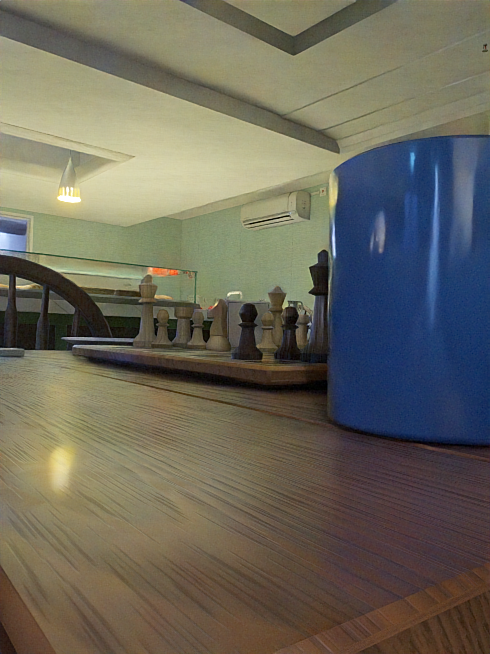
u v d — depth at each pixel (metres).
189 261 7.601
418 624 0.066
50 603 0.064
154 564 0.075
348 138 3.949
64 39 2.736
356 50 2.801
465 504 0.107
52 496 0.104
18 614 0.063
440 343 0.163
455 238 0.162
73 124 3.630
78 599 0.065
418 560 0.080
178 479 0.119
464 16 2.476
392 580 0.073
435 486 0.120
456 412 0.162
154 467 0.128
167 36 2.726
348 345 0.184
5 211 6.259
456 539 0.089
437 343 0.163
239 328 0.817
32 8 2.523
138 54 2.914
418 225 0.165
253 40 2.737
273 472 0.127
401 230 0.168
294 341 0.387
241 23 2.651
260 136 3.740
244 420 0.201
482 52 2.758
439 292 0.163
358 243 0.179
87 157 5.094
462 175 0.161
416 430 0.166
